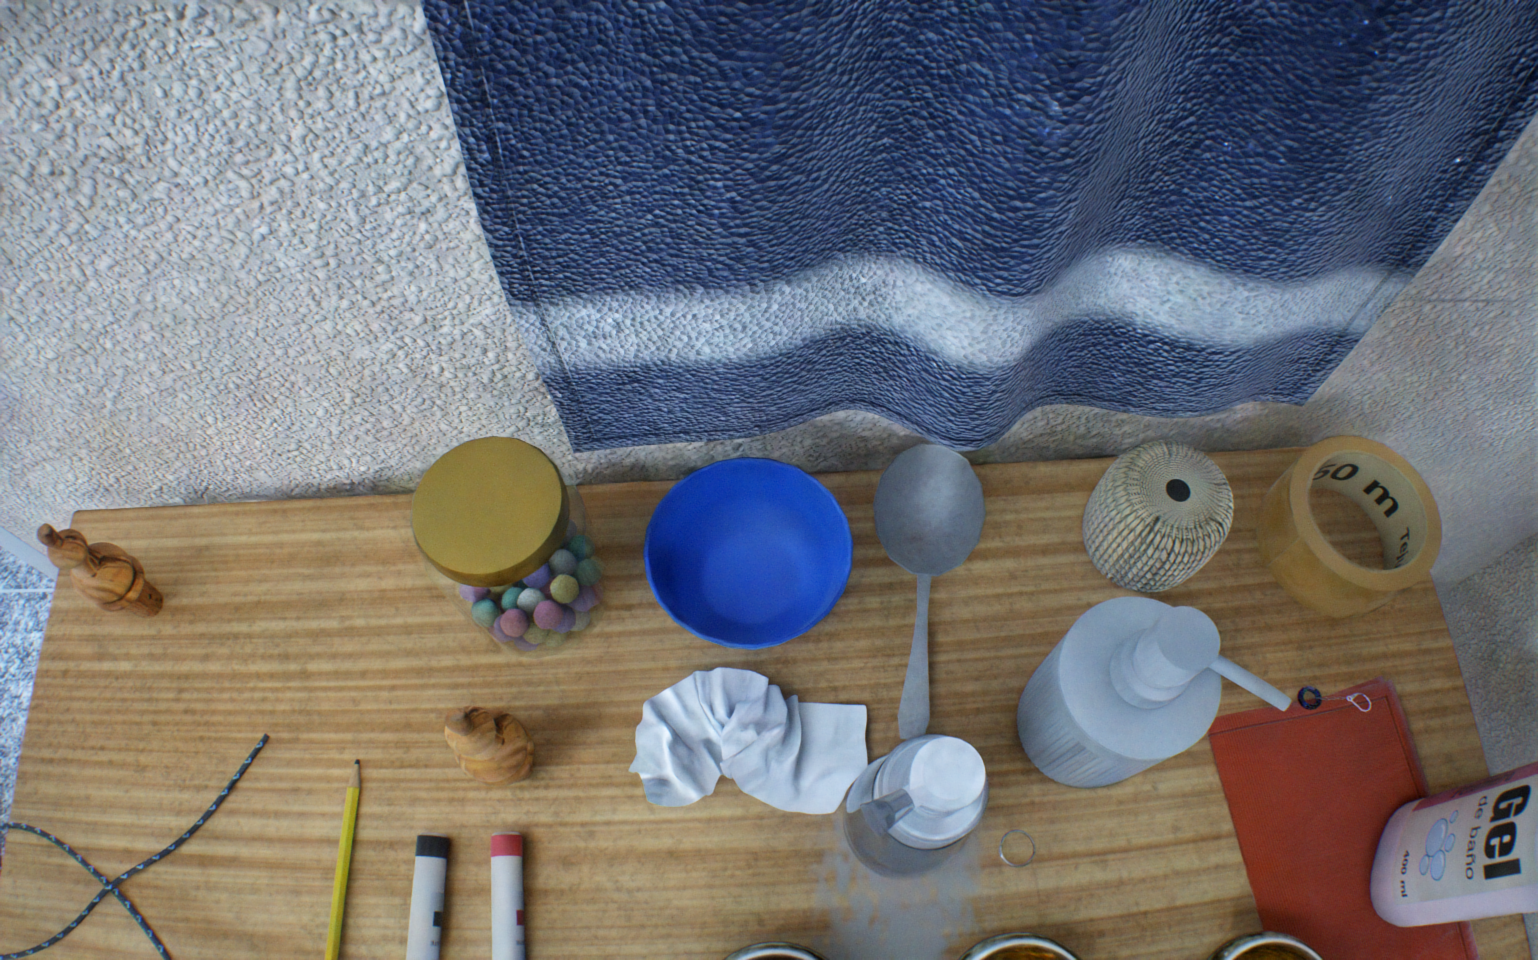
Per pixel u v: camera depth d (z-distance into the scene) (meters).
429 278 0.429
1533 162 0.385
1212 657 0.361
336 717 0.514
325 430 0.540
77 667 0.522
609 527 0.570
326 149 0.353
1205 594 0.551
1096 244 0.292
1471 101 0.230
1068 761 0.441
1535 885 0.339
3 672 1.174
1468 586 0.949
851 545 0.511
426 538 0.436
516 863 0.468
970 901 0.473
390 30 0.308
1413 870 0.427
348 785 0.490
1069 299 0.315
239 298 0.428
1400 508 0.545
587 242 0.269
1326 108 0.227
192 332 0.447
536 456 0.456
